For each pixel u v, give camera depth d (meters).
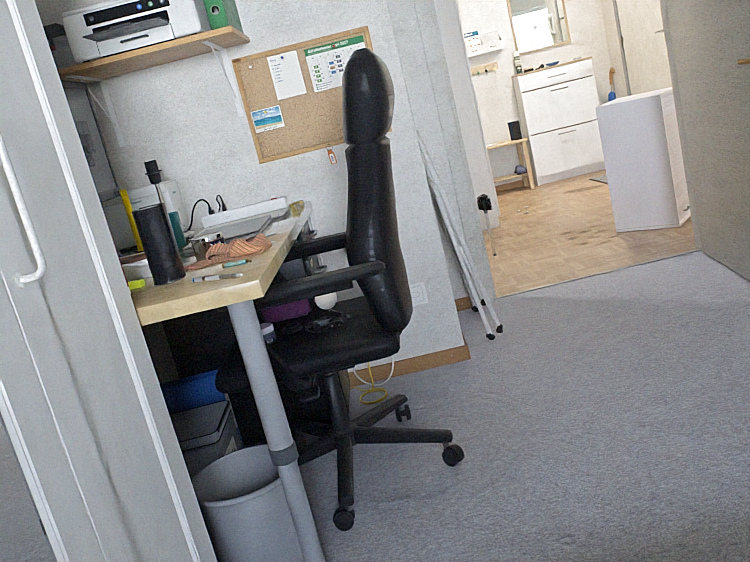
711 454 1.750
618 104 3.892
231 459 1.767
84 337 1.116
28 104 1.115
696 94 2.972
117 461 1.128
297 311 2.133
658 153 3.851
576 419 2.085
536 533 1.615
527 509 1.713
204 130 2.557
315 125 2.548
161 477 1.283
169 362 2.739
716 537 1.462
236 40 2.371
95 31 2.172
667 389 2.129
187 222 2.547
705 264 3.177
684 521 1.533
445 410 2.359
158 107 2.538
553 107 6.329
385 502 1.896
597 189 5.605
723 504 1.557
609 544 1.520
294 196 2.613
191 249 1.945
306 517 1.496
